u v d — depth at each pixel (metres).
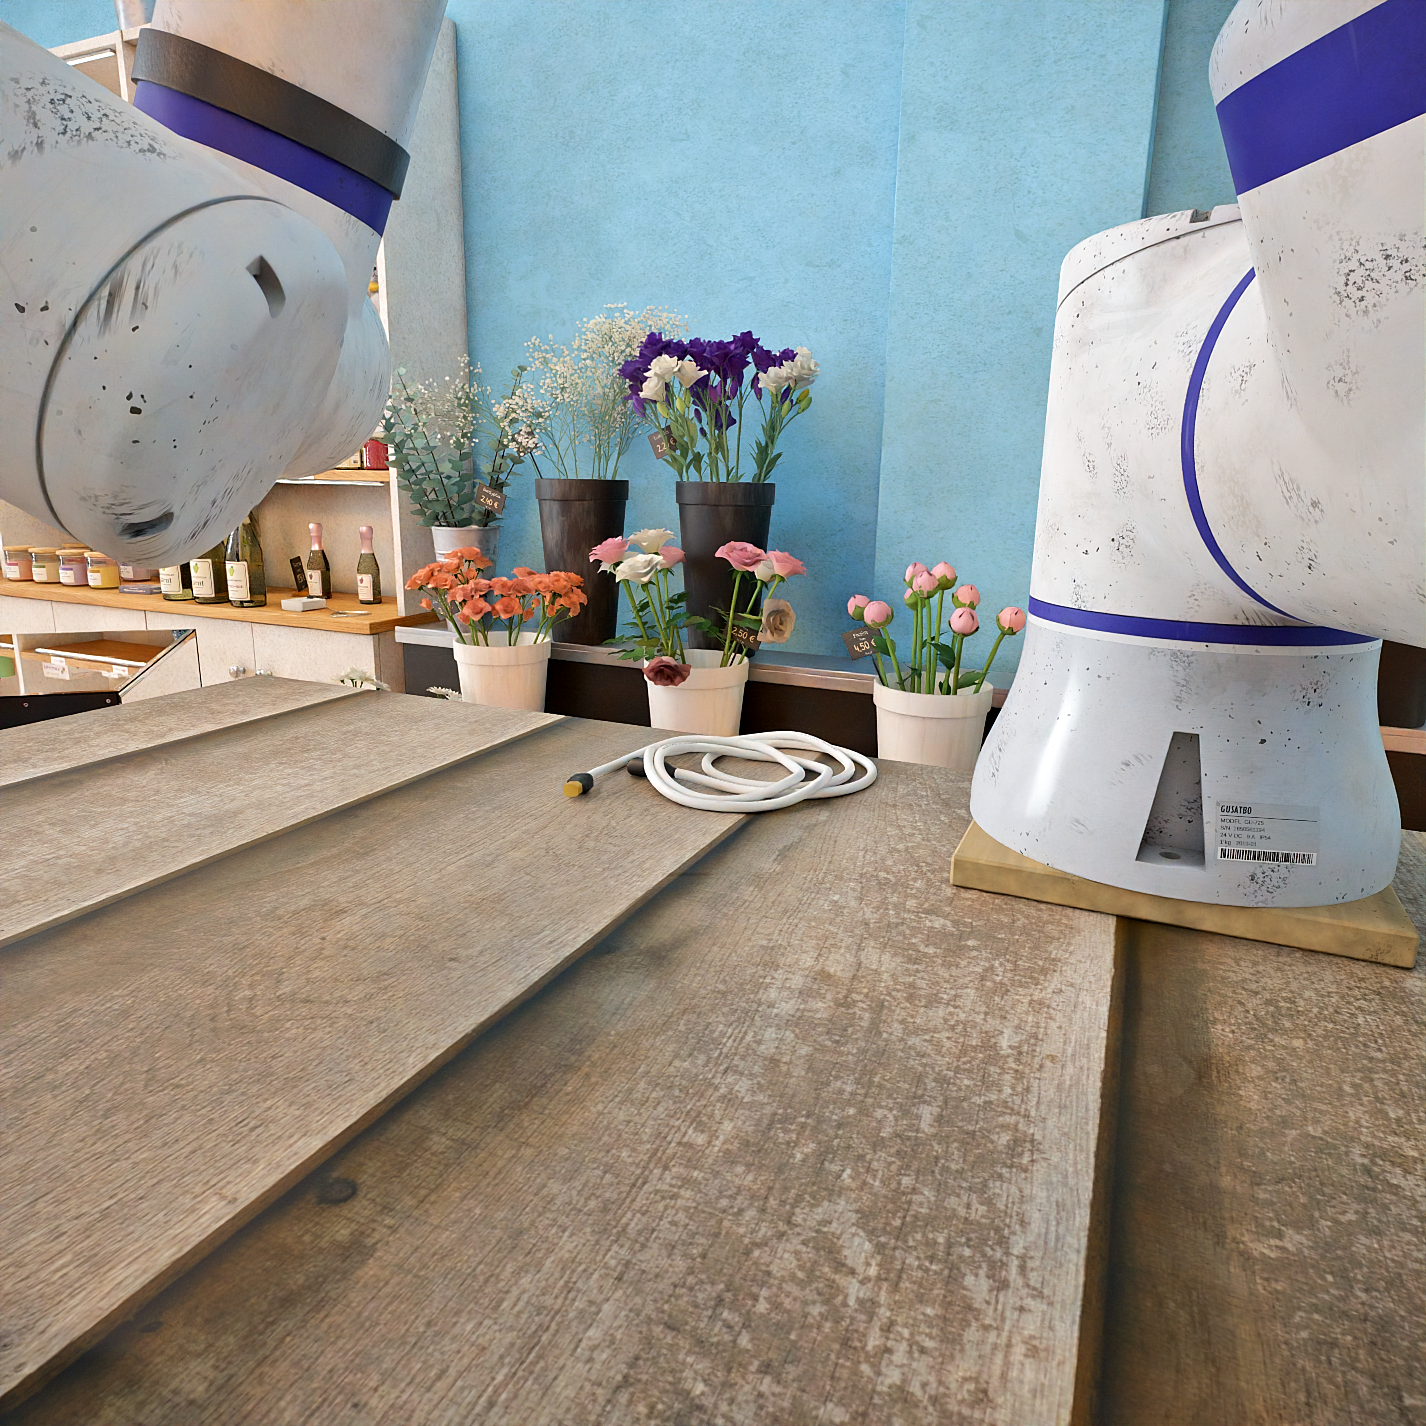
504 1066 0.322
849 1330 0.225
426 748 0.687
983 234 1.756
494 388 2.428
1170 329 0.382
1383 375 0.257
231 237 0.213
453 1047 0.332
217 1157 0.278
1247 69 0.258
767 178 2.042
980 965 0.394
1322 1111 0.306
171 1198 0.262
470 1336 0.222
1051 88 1.665
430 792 0.594
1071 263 0.447
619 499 2.039
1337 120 0.239
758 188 2.055
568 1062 0.325
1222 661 0.415
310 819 0.545
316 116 0.318
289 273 0.224
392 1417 0.202
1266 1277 0.242
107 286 0.201
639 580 1.622
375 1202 0.262
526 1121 0.295
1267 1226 0.259
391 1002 0.360
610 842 0.519
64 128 0.206
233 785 0.601
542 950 0.401
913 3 1.727
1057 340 0.463
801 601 2.204
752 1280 0.238
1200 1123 0.300
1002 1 1.669
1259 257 0.289
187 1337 0.220
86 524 0.225
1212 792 0.416
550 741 0.711
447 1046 0.333
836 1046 0.337
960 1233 0.254
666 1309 0.230
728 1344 0.221
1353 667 0.421
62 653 1.578
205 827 0.530
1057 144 1.678
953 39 1.712
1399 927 0.398
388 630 2.293
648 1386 0.210
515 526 2.487
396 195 0.362
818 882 0.472
